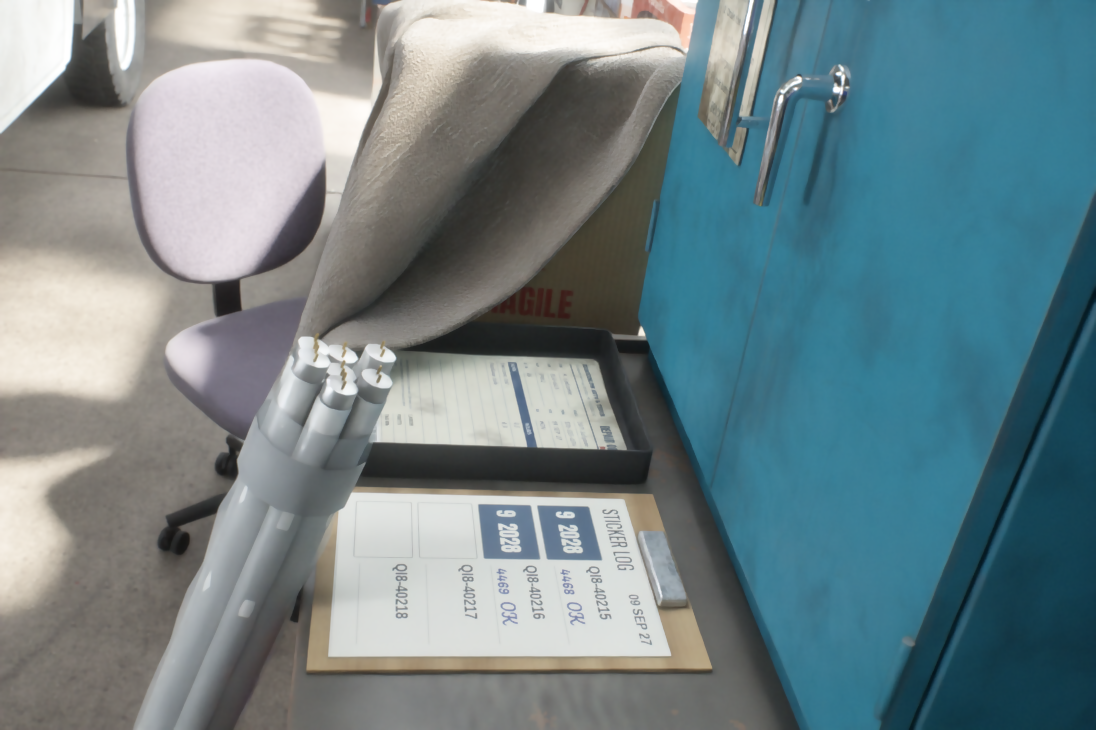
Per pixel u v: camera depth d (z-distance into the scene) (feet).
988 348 1.741
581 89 3.729
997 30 1.756
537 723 2.498
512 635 2.713
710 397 3.128
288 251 7.376
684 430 3.608
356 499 3.116
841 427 2.263
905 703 2.013
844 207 2.296
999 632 1.930
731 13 3.068
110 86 14.528
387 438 3.389
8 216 11.719
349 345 3.563
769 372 2.680
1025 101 1.671
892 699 1.996
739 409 2.882
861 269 2.203
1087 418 1.697
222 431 8.703
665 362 3.615
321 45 19.712
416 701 2.511
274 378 6.643
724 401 3.005
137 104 6.400
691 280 3.364
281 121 7.008
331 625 2.666
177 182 6.616
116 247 11.386
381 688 2.532
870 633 2.095
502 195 3.875
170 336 9.915
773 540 2.605
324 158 7.366
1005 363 1.693
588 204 3.779
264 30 20.148
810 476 2.407
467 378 3.774
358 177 3.705
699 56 3.387
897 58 2.091
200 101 6.552
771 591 2.603
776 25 2.739
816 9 2.491
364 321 3.734
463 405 3.615
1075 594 1.903
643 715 2.560
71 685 6.286
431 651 2.630
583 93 3.737
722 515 2.979
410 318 3.796
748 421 2.811
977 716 2.044
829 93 2.319
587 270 4.114
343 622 2.679
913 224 2.000
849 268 2.259
